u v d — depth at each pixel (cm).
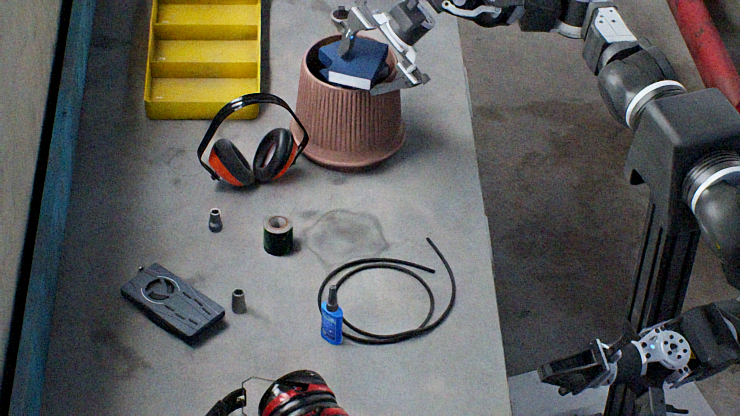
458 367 239.7
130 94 283.8
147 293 244.6
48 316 238.6
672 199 225.0
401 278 252.9
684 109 224.7
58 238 249.8
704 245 384.1
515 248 380.7
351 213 263.5
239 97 256.7
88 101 281.9
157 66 285.0
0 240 220.7
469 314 247.8
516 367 353.0
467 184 269.9
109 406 231.4
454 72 292.2
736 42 444.6
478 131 411.9
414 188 268.6
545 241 382.9
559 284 372.5
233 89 285.4
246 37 295.5
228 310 246.3
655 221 237.7
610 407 269.7
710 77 406.3
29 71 247.0
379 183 269.1
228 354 239.7
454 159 274.4
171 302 243.5
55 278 246.3
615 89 235.0
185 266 252.9
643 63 235.8
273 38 297.5
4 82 224.3
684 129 221.5
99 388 233.8
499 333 245.1
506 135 411.2
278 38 297.6
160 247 255.8
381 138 267.4
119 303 246.5
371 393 235.2
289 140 263.1
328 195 266.4
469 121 282.1
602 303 368.5
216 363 238.3
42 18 260.9
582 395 286.0
